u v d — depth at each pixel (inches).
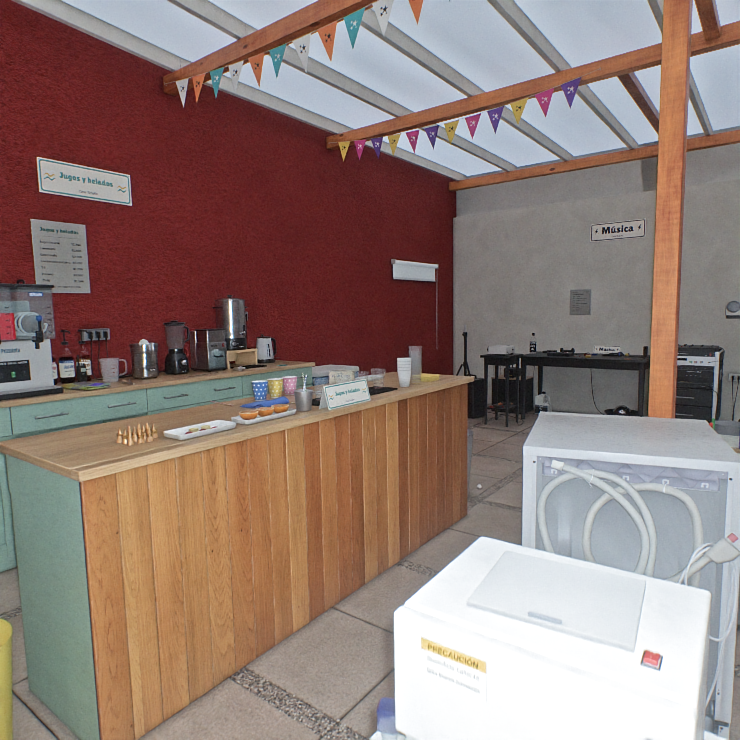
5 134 124.31
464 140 228.81
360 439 98.68
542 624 25.02
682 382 213.26
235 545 76.56
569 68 154.28
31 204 129.34
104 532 61.22
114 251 146.03
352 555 98.57
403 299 260.00
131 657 64.65
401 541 111.67
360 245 231.31
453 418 127.24
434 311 284.11
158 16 132.58
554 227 262.53
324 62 157.01
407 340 264.66
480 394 257.16
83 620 62.09
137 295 151.91
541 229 266.44
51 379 120.44
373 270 239.61
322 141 209.14
